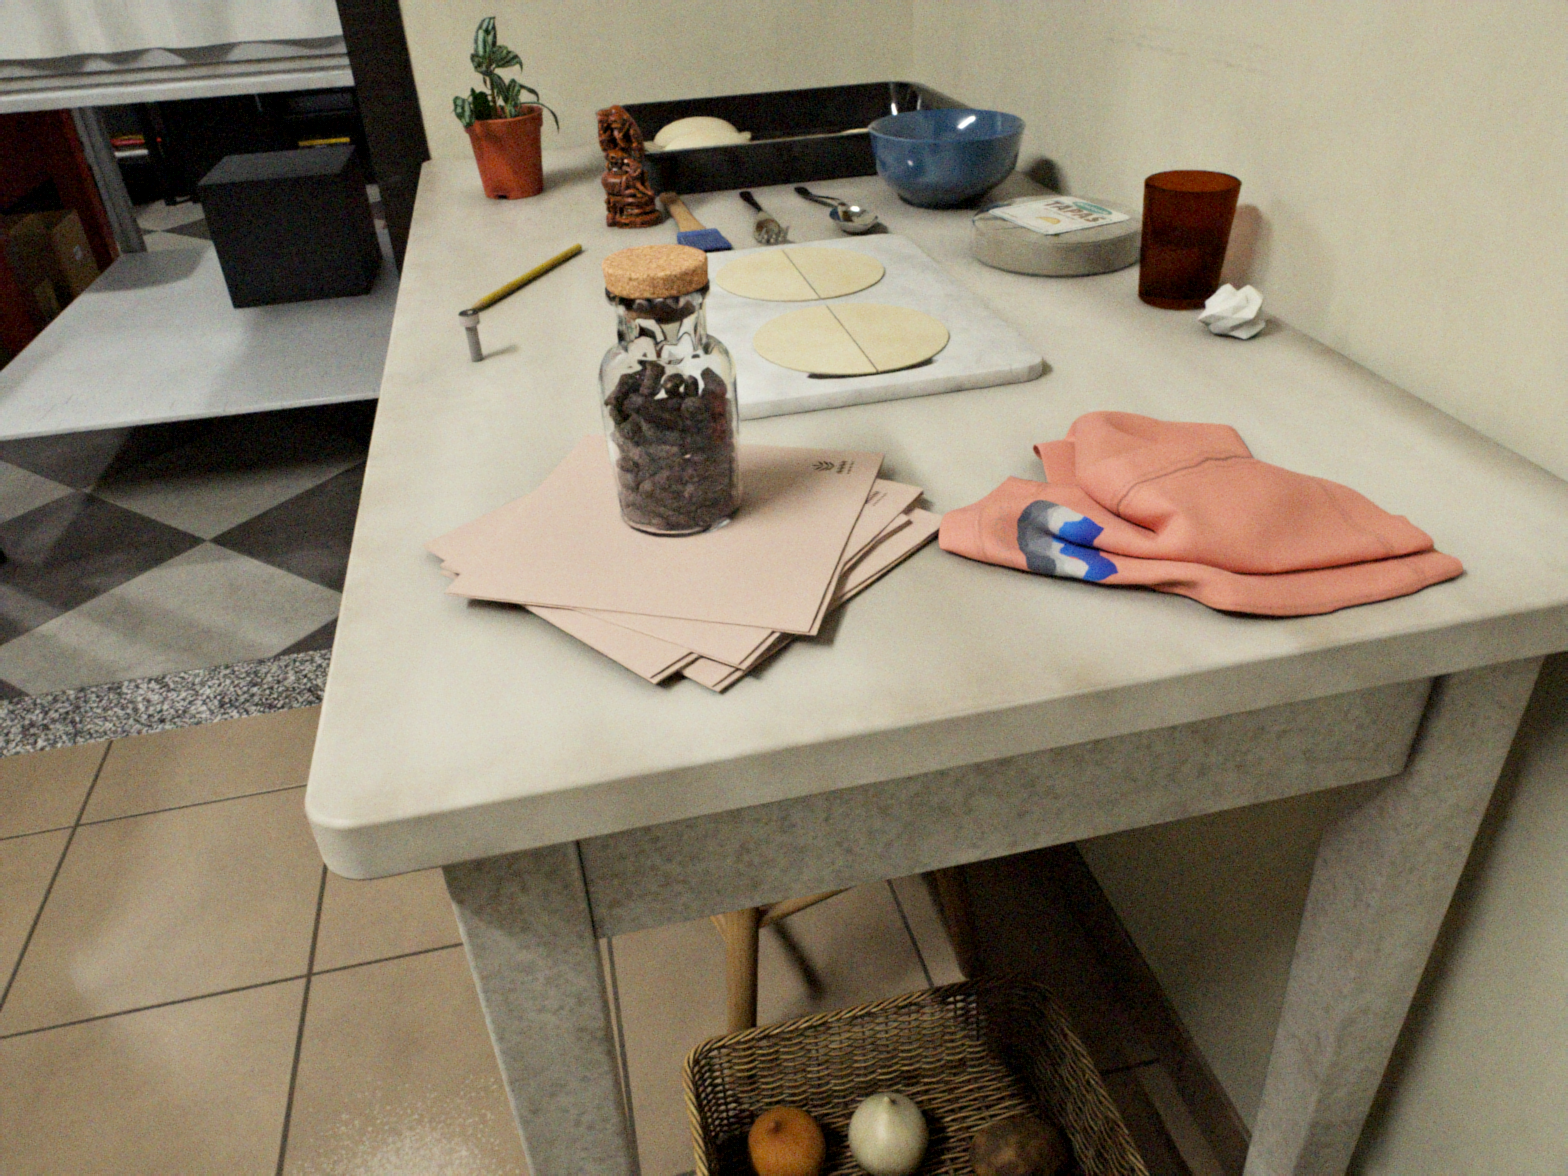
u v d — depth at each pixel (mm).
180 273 2795
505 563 520
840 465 587
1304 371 690
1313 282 743
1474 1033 706
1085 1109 1022
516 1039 528
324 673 1772
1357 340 711
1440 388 650
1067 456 588
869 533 532
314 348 2310
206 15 1680
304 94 4357
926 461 612
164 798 1546
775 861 514
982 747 448
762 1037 1053
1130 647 465
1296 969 717
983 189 1006
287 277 2533
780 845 509
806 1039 1189
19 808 1543
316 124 4673
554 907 490
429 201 1140
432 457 644
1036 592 502
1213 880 998
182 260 2890
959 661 462
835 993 1235
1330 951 676
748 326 767
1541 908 638
